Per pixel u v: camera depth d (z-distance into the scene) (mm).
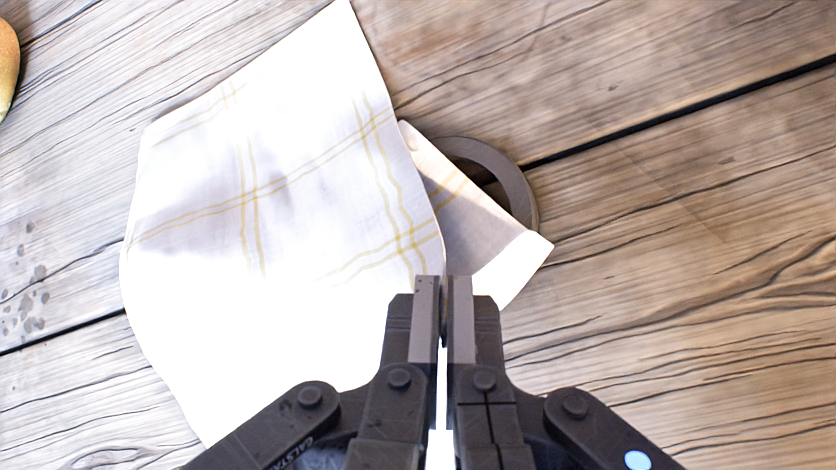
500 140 213
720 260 179
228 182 248
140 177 268
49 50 326
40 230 303
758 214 177
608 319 188
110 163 291
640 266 187
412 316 155
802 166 174
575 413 124
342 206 212
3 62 317
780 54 182
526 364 196
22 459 279
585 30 208
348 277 197
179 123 272
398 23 239
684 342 179
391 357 148
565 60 209
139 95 292
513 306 201
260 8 270
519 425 124
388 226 198
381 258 194
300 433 122
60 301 288
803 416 164
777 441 165
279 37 263
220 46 276
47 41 328
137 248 234
